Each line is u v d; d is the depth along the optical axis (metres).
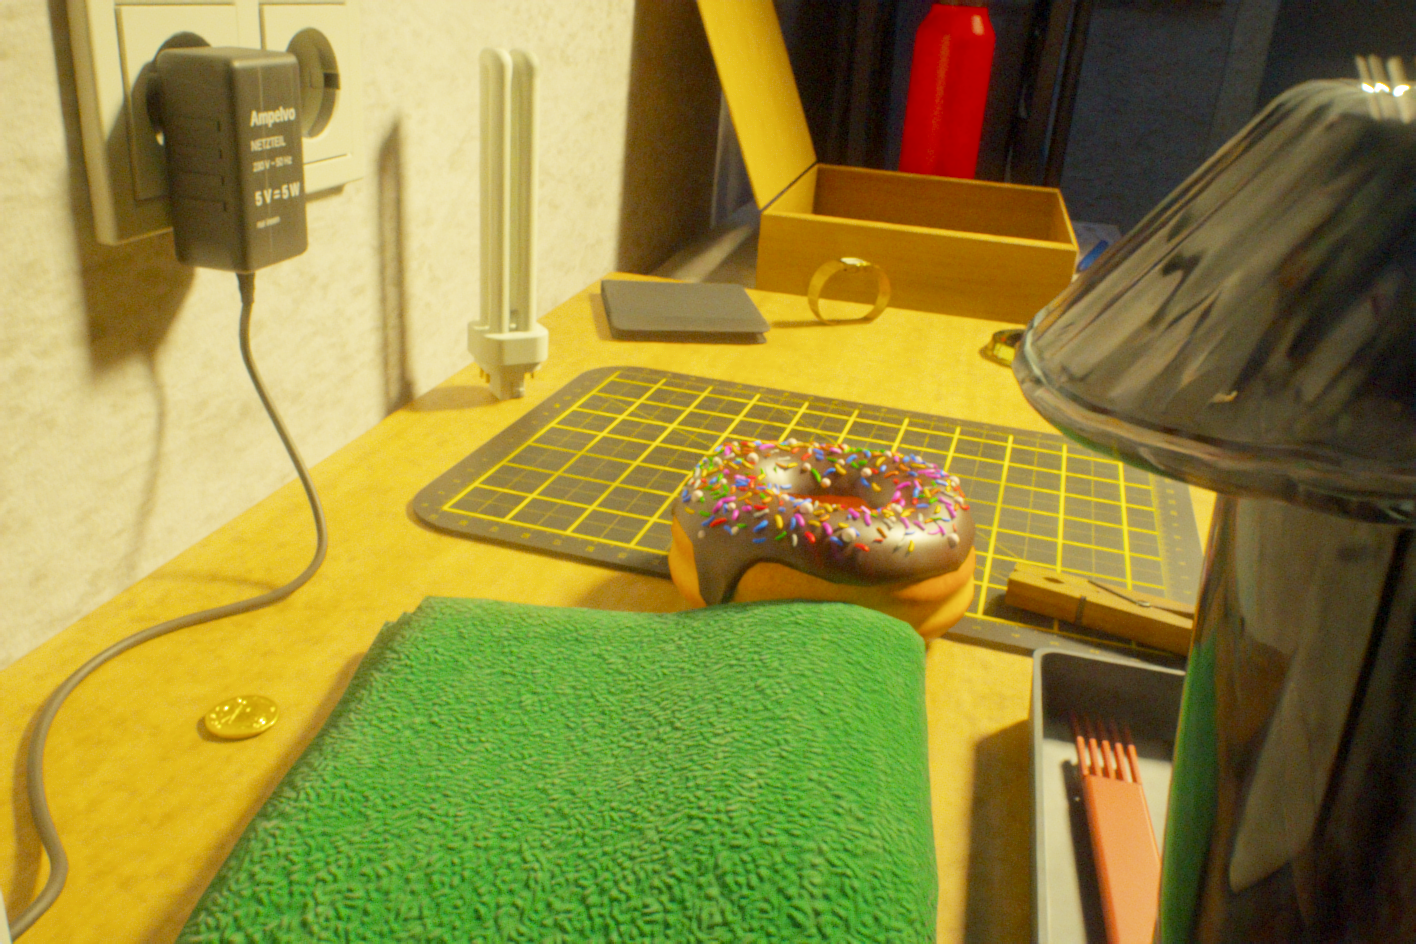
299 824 0.257
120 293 0.371
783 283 0.879
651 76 0.887
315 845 0.252
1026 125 1.359
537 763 0.283
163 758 0.308
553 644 0.334
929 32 1.083
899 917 0.237
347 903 0.240
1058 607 0.404
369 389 0.538
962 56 1.078
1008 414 0.615
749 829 0.253
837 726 0.287
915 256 0.850
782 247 0.869
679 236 1.044
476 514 0.451
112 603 0.377
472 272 0.628
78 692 0.332
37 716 0.321
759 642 0.321
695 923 0.235
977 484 0.516
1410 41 2.839
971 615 0.406
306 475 0.403
